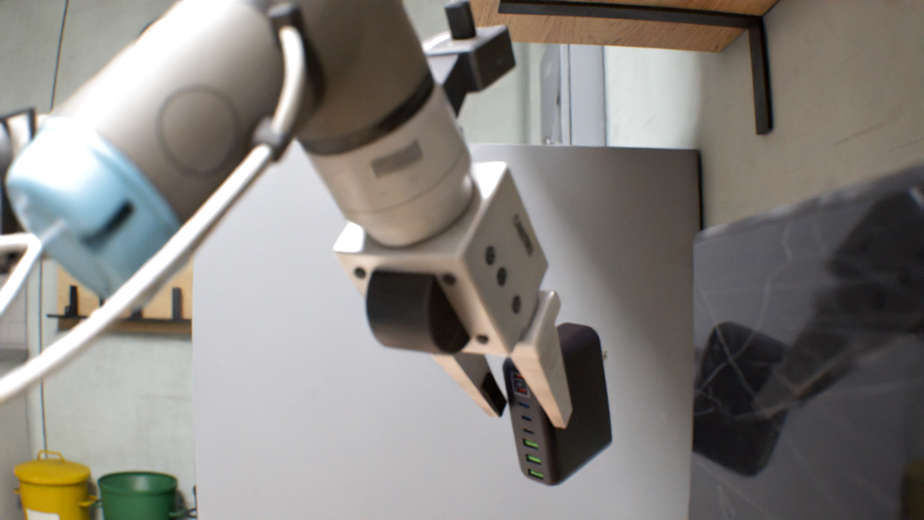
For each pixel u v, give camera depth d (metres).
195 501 2.384
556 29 0.793
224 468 0.875
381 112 0.278
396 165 0.293
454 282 0.323
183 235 0.191
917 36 0.452
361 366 0.890
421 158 0.296
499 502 0.887
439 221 0.321
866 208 0.203
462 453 0.888
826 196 0.235
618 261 0.910
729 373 0.327
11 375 2.506
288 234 0.896
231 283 0.889
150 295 0.211
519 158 0.913
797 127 0.660
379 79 0.271
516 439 0.466
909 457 0.171
